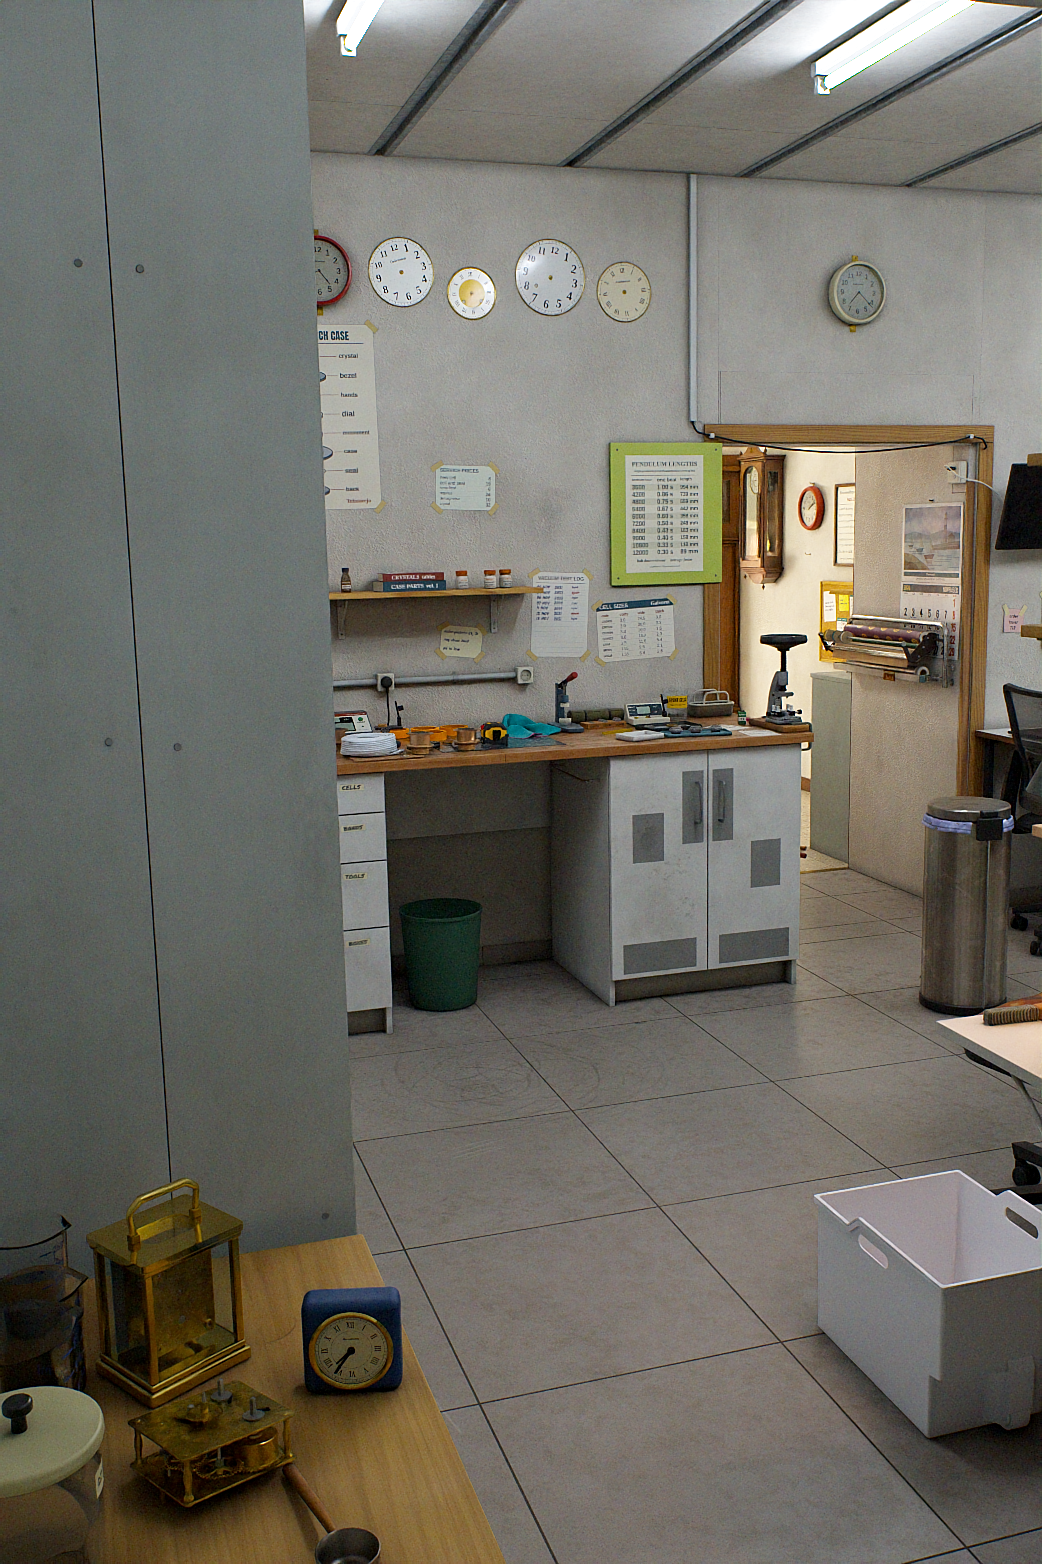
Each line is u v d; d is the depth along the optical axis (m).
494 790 5.087
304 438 1.342
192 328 1.297
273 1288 1.339
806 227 5.144
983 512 5.535
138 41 1.247
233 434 1.323
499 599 5.016
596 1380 2.634
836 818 6.749
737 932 4.798
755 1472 2.364
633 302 4.992
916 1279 2.432
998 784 5.762
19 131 1.230
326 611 1.374
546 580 5.056
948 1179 2.839
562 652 5.116
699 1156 3.570
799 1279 2.972
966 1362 2.398
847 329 5.254
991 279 5.398
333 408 4.741
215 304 1.300
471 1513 1.024
